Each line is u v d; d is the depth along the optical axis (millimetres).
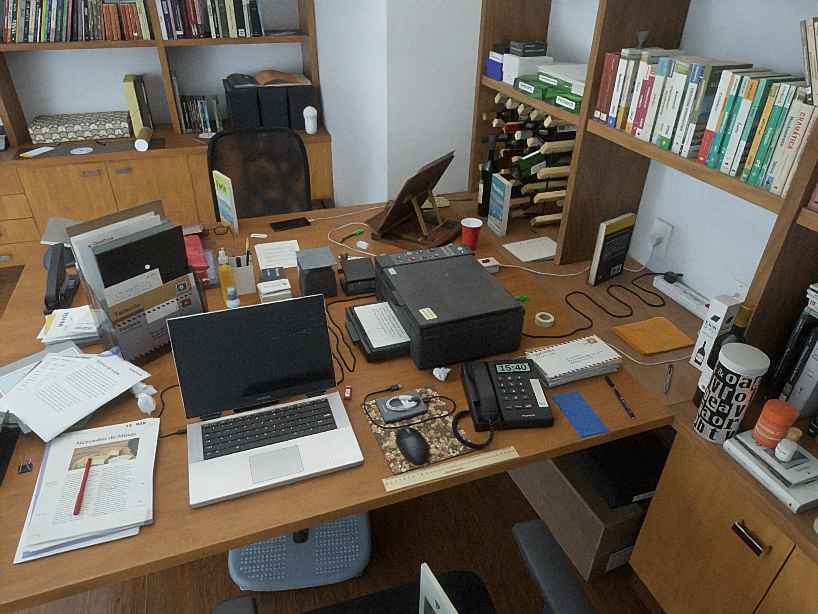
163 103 3549
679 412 1409
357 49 2609
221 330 1308
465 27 2292
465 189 2680
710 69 1342
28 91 3280
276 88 3355
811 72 1131
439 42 2287
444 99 2417
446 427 1333
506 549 1891
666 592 1573
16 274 3301
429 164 2043
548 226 2351
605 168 1902
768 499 1188
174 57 3442
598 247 1869
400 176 2531
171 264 1520
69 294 1791
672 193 1887
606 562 1780
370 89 2522
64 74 3297
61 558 1037
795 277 1302
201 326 1293
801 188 1163
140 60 3390
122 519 1089
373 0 2278
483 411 1312
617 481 1672
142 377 1402
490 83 2328
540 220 2294
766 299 1307
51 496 1134
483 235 2266
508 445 1292
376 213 2412
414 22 2214
